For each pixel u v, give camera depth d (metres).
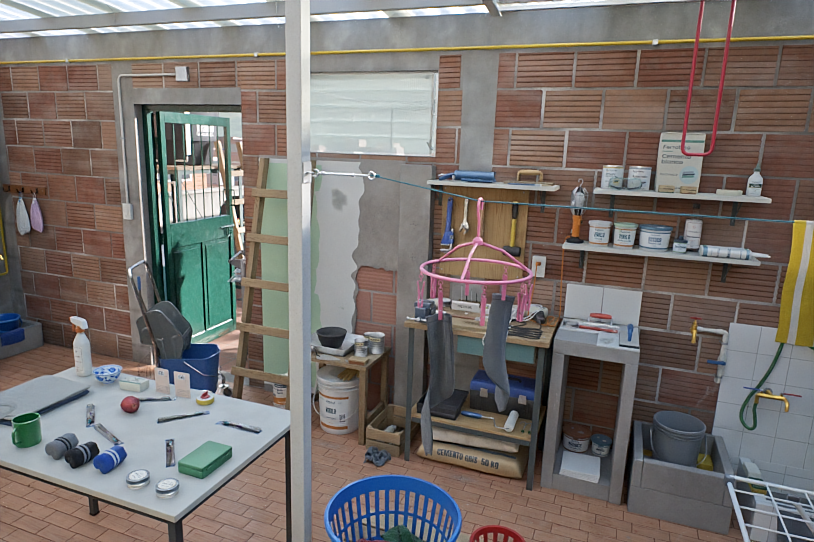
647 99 2.945
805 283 1.229
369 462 3.302
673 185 2.874
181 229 4.656
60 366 4.536
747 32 2.734
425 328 3.088
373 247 3.663
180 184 5.476
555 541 2.683
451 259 1.629
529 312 3.271
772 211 2.838
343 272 3.778
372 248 3.667
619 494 2.963
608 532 2.759
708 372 3.091
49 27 3.842
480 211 3.330
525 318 3.263
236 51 3.775
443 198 3.432
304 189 1.632
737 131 2.831
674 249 2.871
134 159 4.273
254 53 3.689
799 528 2.636
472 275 3.459
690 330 3.083
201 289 4.997
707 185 2.921
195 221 4.808
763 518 2.699
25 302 5.045
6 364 4.540
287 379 3.644
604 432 3.365
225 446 1.901
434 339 1.429
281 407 3.946
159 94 4.070
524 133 3.201
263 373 3.708
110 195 4.427
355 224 3.677
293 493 1.848
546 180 3.207
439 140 3.388
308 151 1.630
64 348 4.923
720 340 3.036
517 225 3.301
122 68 4.149
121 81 4.174
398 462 3.312
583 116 3.072
